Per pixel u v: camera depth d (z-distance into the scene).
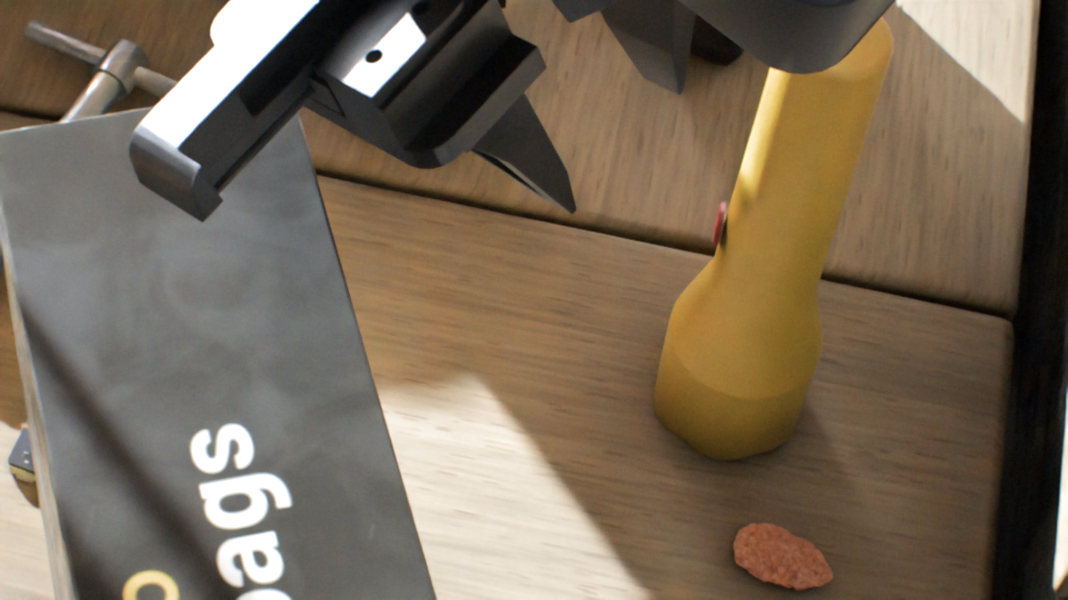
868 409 0.677
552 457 0.658
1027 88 0.751
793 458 0.666
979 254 0.712
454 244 0.694
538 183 0.468
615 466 0.658
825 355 0.686
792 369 0.633
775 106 0.557
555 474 0.655
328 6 0.414
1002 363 0.691
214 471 0.416
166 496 0.413
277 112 0.411
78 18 0.727
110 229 0.442
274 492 0.415
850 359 0.686
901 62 0.751
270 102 0.408
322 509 0.414
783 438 0.664
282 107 0.411
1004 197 0.725
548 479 0.654
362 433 0.424
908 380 0.684
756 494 0.658
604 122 0.725
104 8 0.731
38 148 0.451
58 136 0.453
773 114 0.559
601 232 0.707
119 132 0.455
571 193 0.483
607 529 0.647
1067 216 0.748
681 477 0.659
